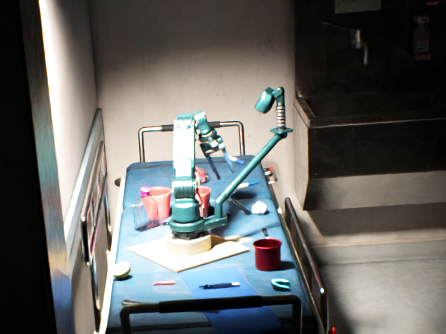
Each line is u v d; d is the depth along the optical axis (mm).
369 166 4507
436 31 4764
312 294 3252
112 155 5071
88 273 3995
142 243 3430
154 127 4476
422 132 4452
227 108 4982
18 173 999
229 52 4889
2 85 969
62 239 1165
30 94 986
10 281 1038
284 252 3254
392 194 4711
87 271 3960
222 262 3205
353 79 4846
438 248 5215
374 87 4858
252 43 4873
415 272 5063
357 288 4924
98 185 3496
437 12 4734
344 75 4840
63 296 1140
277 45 4875
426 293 4807
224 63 4907
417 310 4631
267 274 3082
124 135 5035
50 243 1060
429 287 4872
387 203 4799
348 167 4510
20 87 970
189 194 3221
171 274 3139
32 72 1009
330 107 4869
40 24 1094
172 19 4839
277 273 3087
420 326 4469
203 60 4904
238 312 2821
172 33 4861
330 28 4765
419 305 4682
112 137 5040
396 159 4495
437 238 5194
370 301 4765
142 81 4942
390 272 5087
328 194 4682
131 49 4890
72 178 3639
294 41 4788
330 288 4948
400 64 4819
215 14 4828
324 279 5063
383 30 4765
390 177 4549
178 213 3242
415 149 4478
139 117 5003
